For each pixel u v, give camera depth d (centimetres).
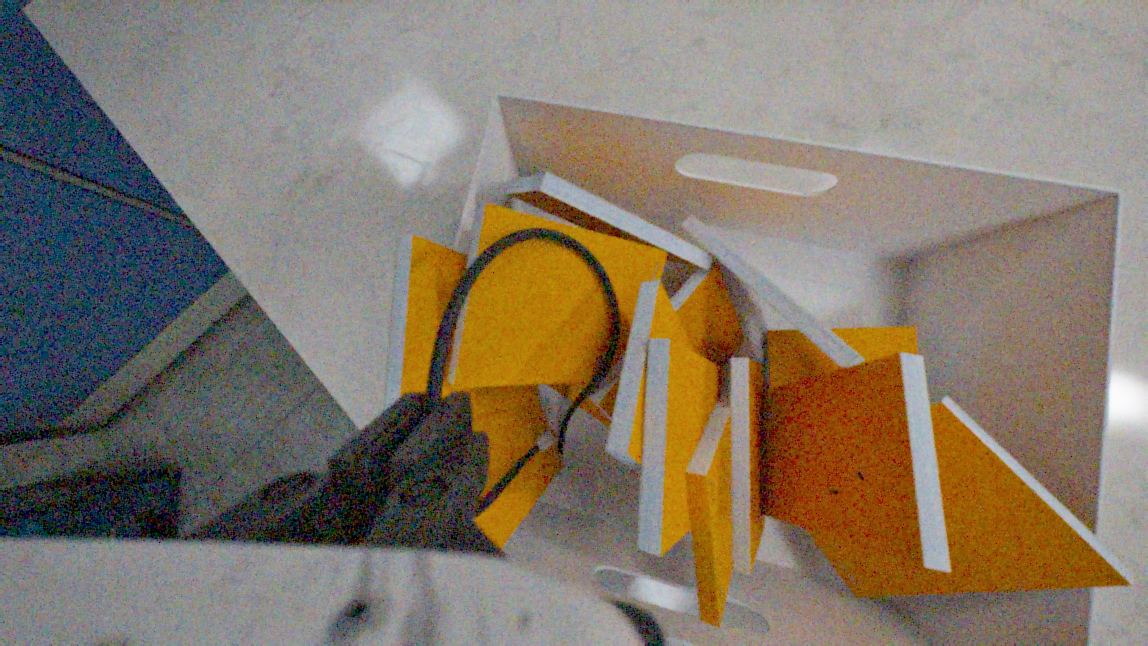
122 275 79.7
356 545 7.8
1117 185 29.1
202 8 37.6
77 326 81.0
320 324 32.6
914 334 24.1
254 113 35.7
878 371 17.4
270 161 34.9
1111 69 30.2
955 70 31.1
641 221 20.7
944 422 18.1
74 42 38.3
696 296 23.5
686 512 17.0
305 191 34.3
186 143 35.8
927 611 22.3
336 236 33.5
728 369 29.2
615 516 28.6
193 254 87.3
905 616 23.5
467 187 33.1
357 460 7.9
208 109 36.1
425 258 16.6
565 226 17.8
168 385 108.4
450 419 9.7
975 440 17.4
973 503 17.9
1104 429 16.5
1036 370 19.5
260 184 34.7
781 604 21.8
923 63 31.4
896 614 23.7
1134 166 29.2
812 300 29.4
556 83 33.7
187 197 35.1
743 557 20.5
